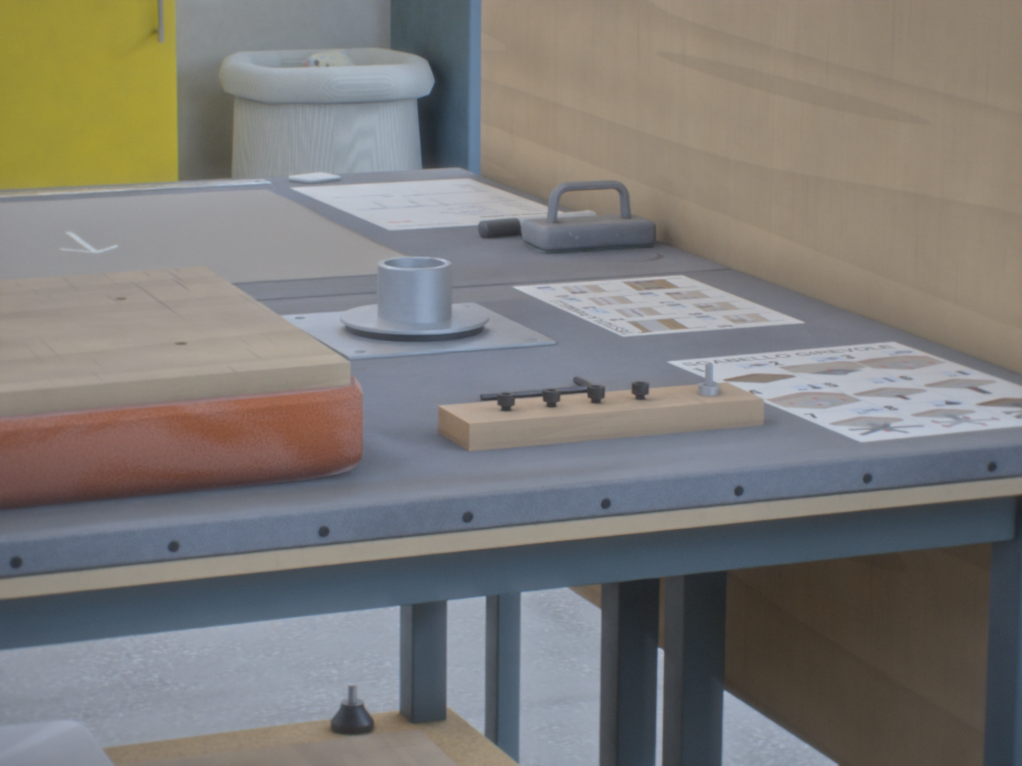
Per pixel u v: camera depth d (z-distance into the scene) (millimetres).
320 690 4283
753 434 2163
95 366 1994
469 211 3138
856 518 2174
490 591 2070
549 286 2724
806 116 2690
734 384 2325
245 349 2046
